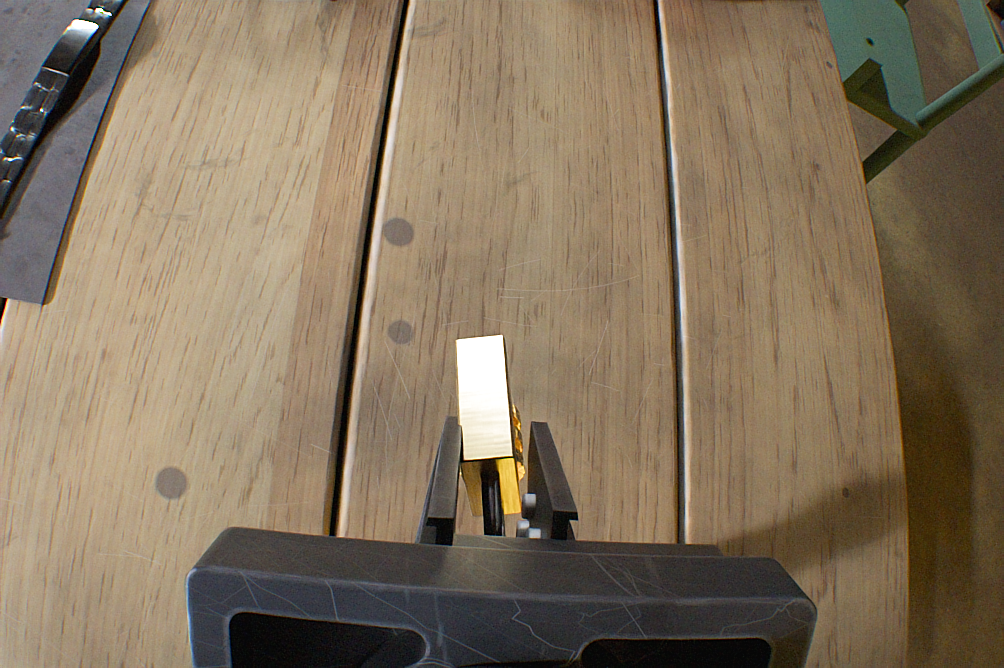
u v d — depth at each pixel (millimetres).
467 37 383
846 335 397
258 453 284
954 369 1612
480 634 120
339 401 301
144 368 280
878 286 419
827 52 484
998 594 1453
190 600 119
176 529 265
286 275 311
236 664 124
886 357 403
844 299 406
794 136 438
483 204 351
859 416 382
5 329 265
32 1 311
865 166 1255
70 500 255
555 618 120
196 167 313
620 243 368
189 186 310
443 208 344
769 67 454
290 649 134
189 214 306
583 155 379
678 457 346
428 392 313
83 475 259
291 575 119
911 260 1678
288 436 290
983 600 1431
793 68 462
